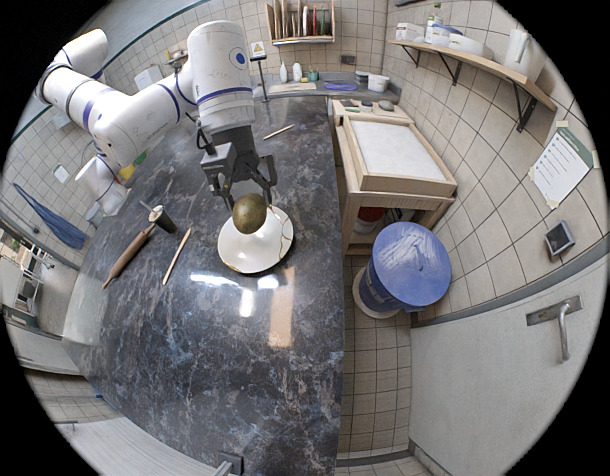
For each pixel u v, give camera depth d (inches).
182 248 19.12
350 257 54.17
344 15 30.28
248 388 11.66
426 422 21.51
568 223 5.07
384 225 51.19
